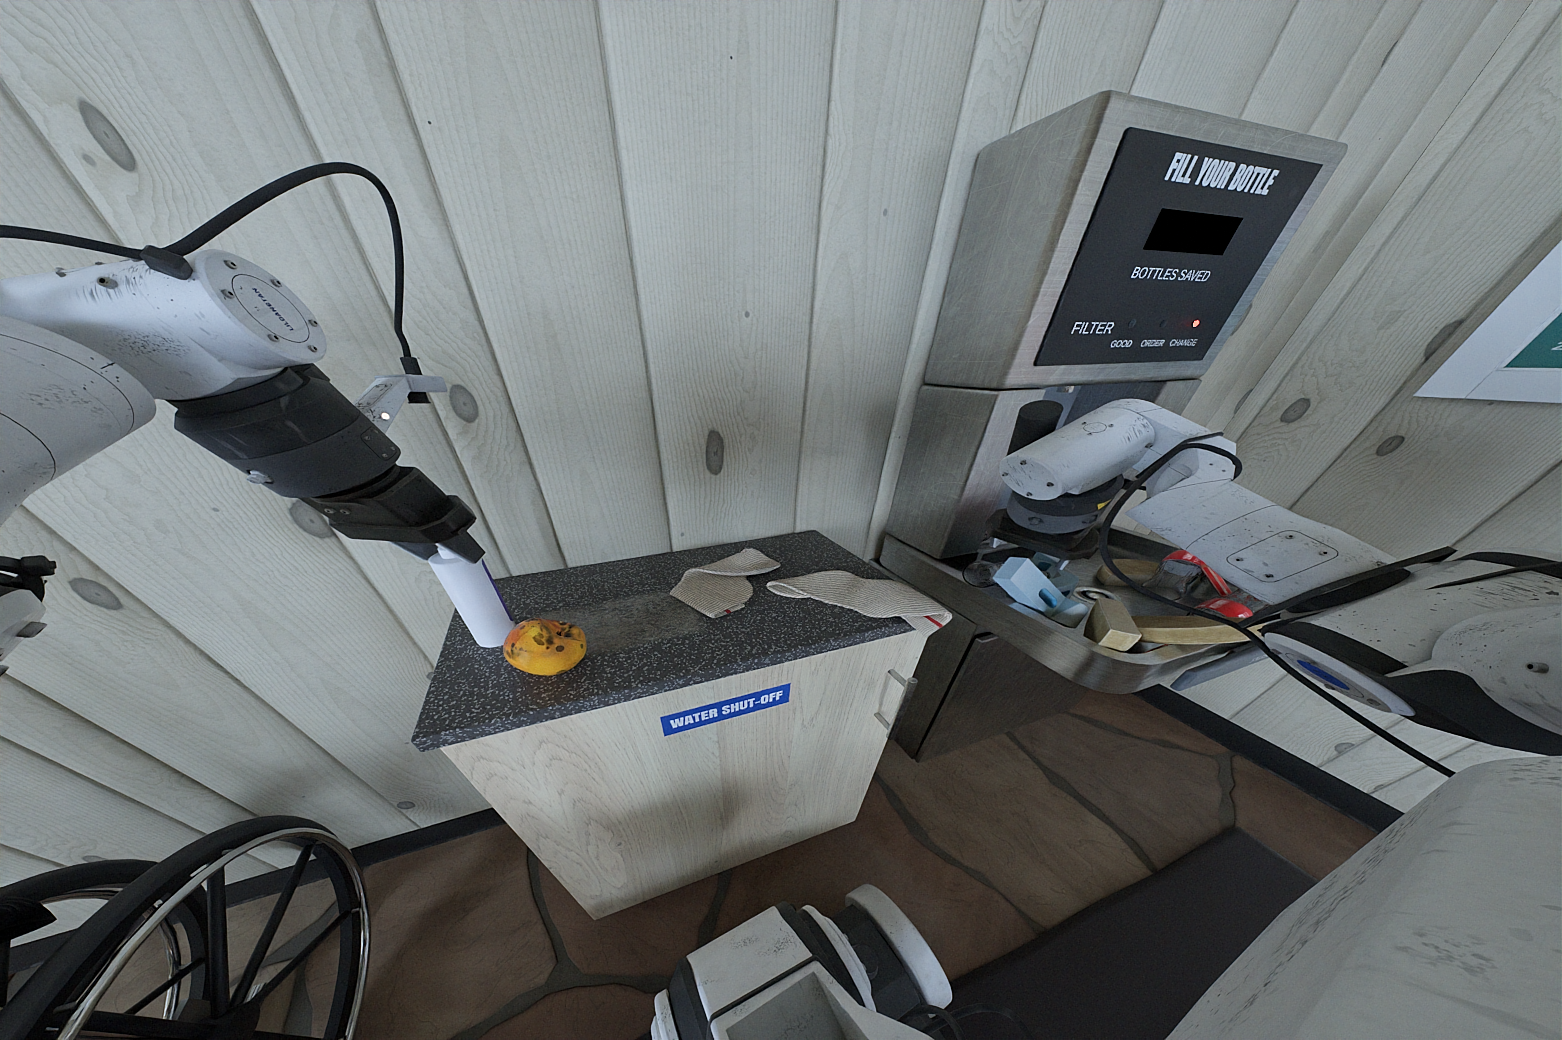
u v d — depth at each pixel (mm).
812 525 793
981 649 696
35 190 326
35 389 161
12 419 153
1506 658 205
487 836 1013
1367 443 865
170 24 304
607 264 466
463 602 445
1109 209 462
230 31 313
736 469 670
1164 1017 718
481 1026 728
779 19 399
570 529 638
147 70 312
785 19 400
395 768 816
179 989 716
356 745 751
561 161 408
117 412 185
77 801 641
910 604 527
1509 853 52
